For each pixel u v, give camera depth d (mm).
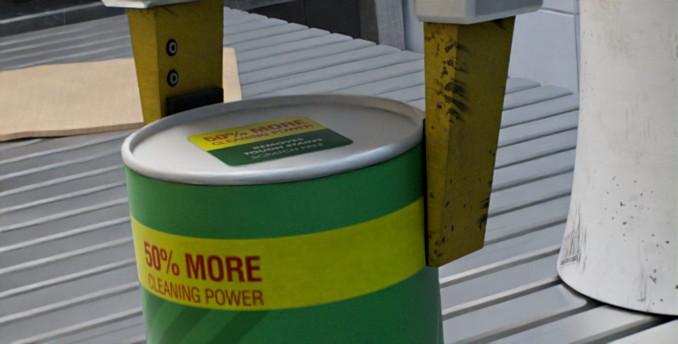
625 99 730
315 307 353
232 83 1213
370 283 357
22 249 898
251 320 354
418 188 365
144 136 387
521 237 847
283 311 352
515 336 723
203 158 367
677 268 727
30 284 843
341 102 403
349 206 350
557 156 979
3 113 1181
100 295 823
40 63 1369
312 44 1339
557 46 1917
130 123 1126
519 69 1987
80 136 1120
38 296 825
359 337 358
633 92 727
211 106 403
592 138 754
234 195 347
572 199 784
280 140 374
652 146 726
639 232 735
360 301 356
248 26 1433
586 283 759
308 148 366
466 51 359
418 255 367
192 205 351
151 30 394
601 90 743
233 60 1287
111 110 1165
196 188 349
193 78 408
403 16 2174
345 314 355
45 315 798
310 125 385
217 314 356
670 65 714
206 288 355
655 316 733
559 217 874
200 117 401
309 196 347
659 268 730
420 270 368
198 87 410
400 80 1195
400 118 385
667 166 723
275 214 347
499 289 779
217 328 357
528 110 1085
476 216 380
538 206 893
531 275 794
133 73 1273
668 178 724
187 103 403
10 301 821
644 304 734
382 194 355
